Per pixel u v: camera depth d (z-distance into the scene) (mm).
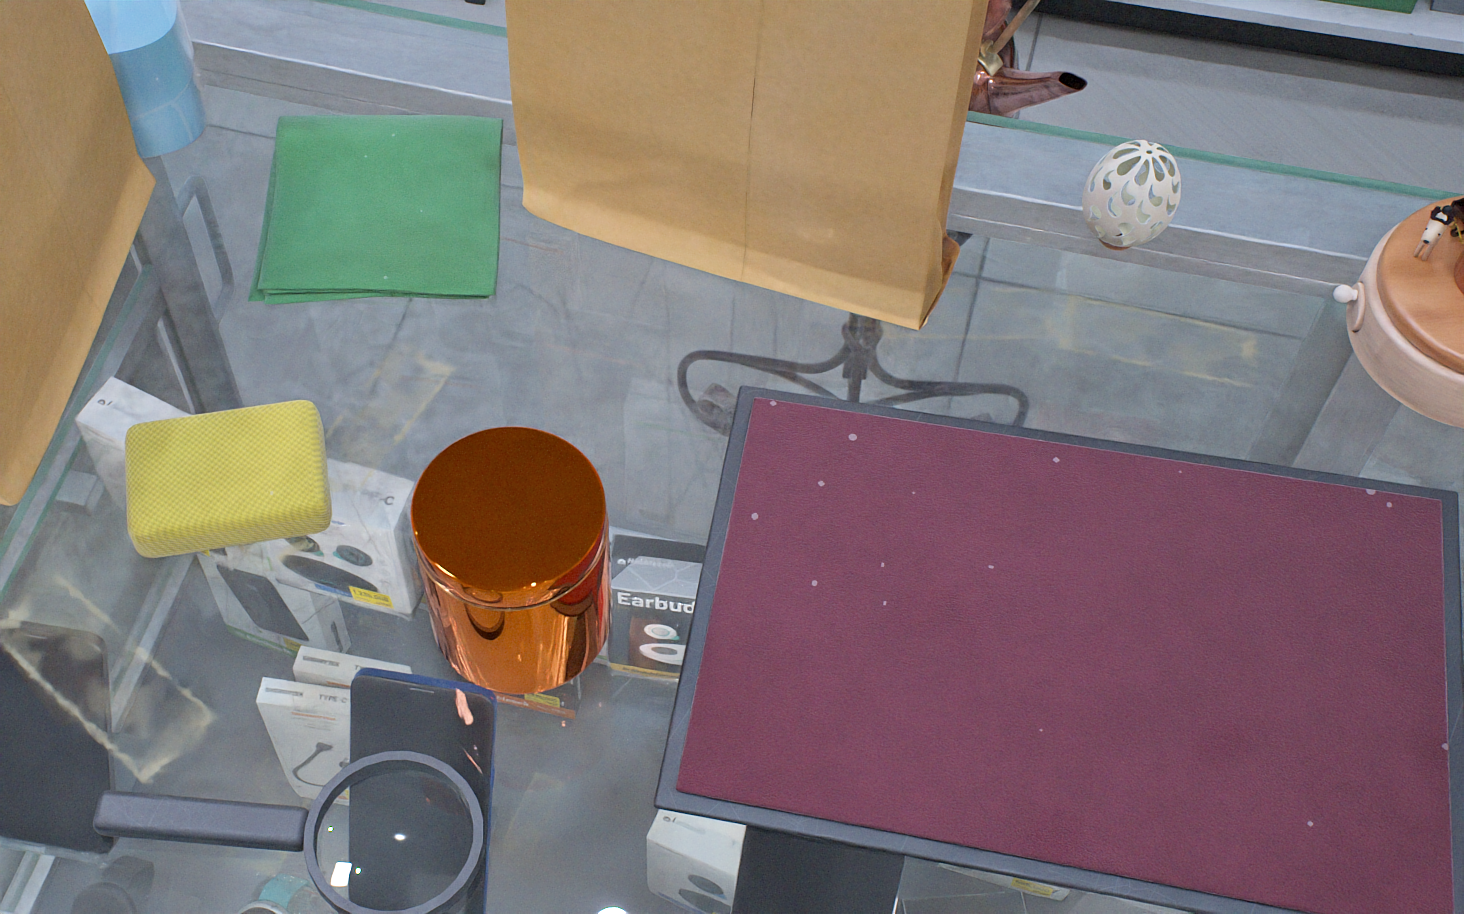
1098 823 791
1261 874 778
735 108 852
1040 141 1008
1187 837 787
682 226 940
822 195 877
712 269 953
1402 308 876
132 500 869
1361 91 2261
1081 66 2302
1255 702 818
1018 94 1385
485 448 788
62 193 886
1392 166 2200
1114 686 824
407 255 967
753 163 875
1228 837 787
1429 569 849
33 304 874
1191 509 869
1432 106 2244
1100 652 833
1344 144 2220
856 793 802
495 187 988
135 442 885
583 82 876
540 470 782
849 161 853
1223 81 2279
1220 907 774
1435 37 2168
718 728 820
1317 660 827
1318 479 878
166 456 880
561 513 770
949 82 799
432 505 775
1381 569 850
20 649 1015
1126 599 846
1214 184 988
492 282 957
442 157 994
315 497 866
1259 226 972
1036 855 785
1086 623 840
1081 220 990
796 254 924
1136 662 830
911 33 785
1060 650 834
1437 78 2266
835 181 866
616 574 1047
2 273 838
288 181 995
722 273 952
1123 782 801
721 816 802
